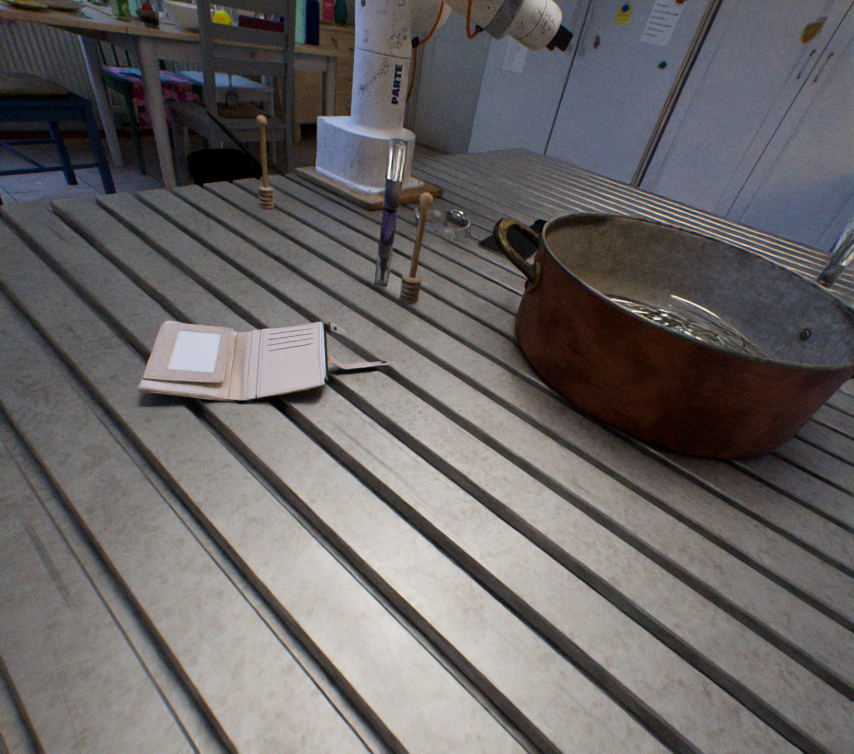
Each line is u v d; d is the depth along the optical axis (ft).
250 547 0.803
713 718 0.716
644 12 7.726
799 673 0.796
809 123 7.116
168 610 0.703
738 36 7.248
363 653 0.702
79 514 0.796
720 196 8.184
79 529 0.816
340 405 1.120
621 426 1.191
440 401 1.196
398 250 1.893
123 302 1.296
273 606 0.758
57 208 1.682
